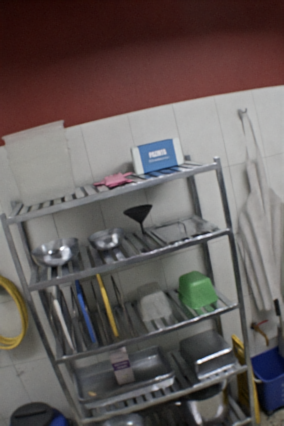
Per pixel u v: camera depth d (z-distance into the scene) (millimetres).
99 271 1631
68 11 1827
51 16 1813
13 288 1942
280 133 2185
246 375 2080
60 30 1838
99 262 1680
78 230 2027
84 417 1756
